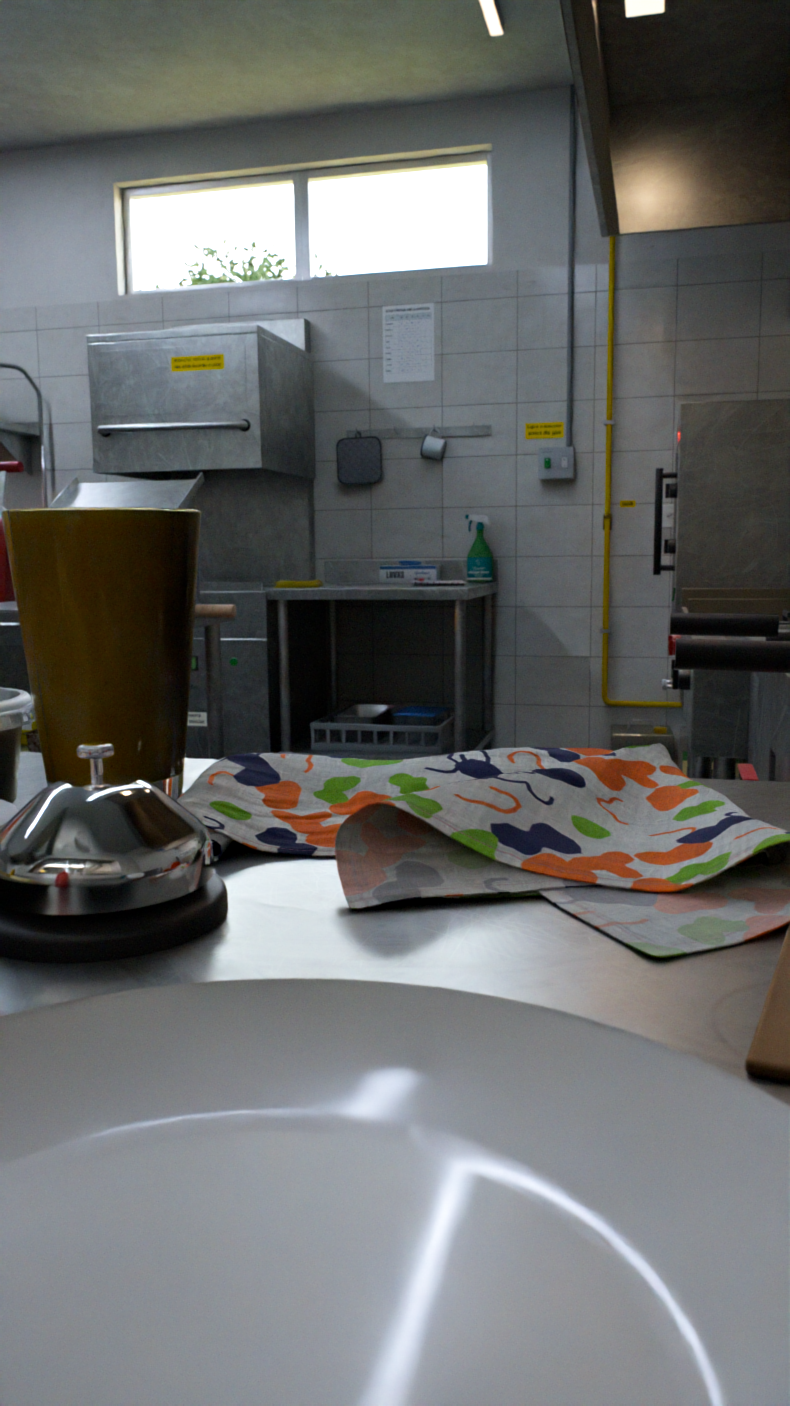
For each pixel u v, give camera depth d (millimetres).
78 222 4484
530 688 4295
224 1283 153
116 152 4401
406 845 404
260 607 3781
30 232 4542
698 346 3962
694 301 3944
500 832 404
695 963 314
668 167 3435
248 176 4357
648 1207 165
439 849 403
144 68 3756
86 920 325
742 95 3354
